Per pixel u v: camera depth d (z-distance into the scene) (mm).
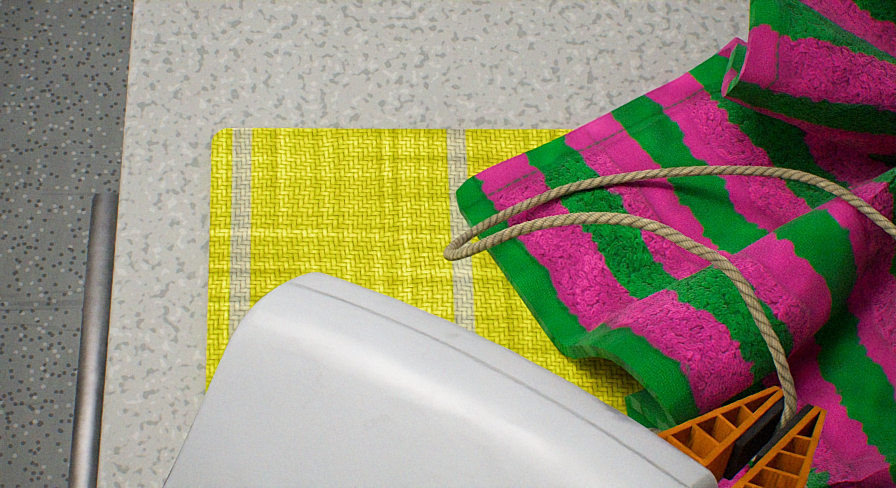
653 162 580
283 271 562
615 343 523
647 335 521
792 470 422
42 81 1661
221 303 556
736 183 581
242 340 252
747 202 578
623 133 586
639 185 575
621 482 234
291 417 249
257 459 251
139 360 548
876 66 548
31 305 1557
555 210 570
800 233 530
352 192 576
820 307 530
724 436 426
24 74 1663
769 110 560
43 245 1584
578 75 604
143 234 567
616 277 562
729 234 571
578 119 596
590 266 563
